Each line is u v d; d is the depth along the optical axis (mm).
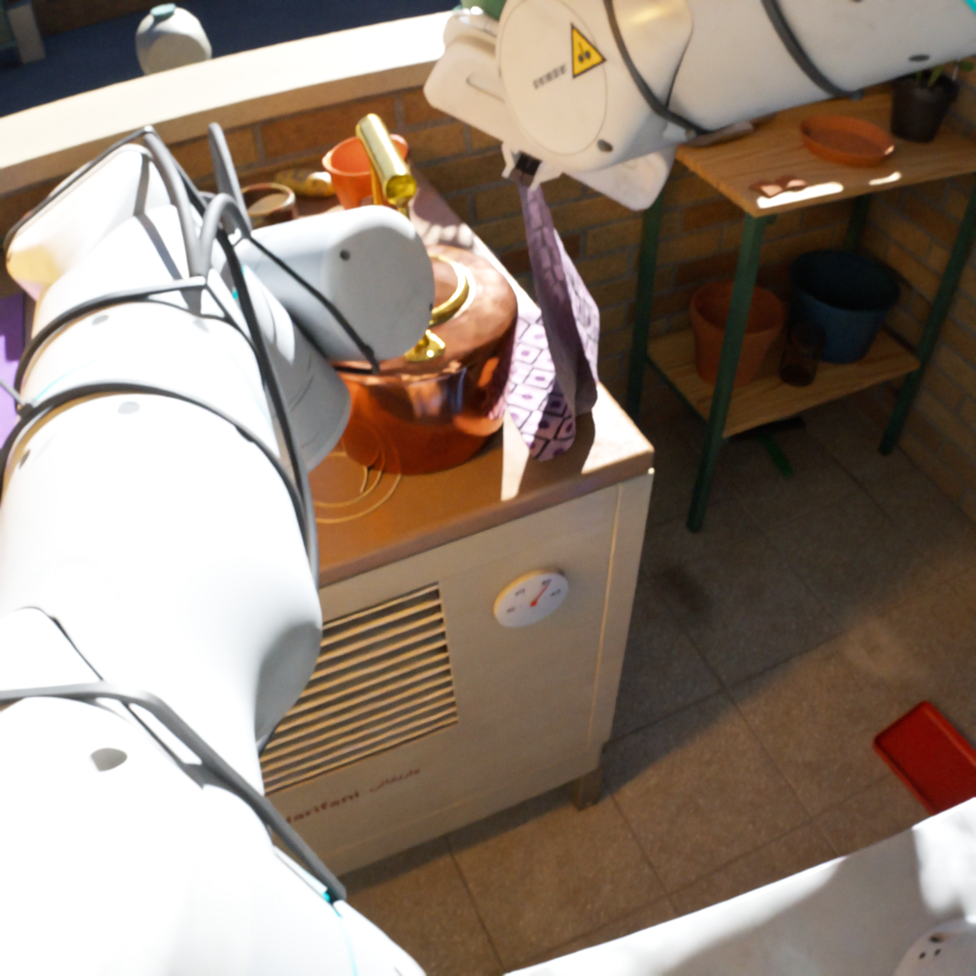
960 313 1691
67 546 213
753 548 1833
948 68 1474
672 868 1377
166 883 134
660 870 1376
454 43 575
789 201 1286
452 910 1344
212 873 147
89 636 191
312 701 876
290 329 493
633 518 868
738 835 1409
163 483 235
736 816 1433
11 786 147
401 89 1249
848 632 1677
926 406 1885
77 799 141
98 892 128
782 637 1677
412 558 769
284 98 1167
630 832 1424
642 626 1710
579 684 1092
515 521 793
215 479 247
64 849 135
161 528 220
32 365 313
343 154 1062
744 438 2047
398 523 754
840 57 282
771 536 1854
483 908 1345
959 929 568
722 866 1376
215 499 239
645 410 2040
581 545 867
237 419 283
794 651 1654
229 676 210
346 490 783
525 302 972
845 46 275
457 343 696
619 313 1775
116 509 222
